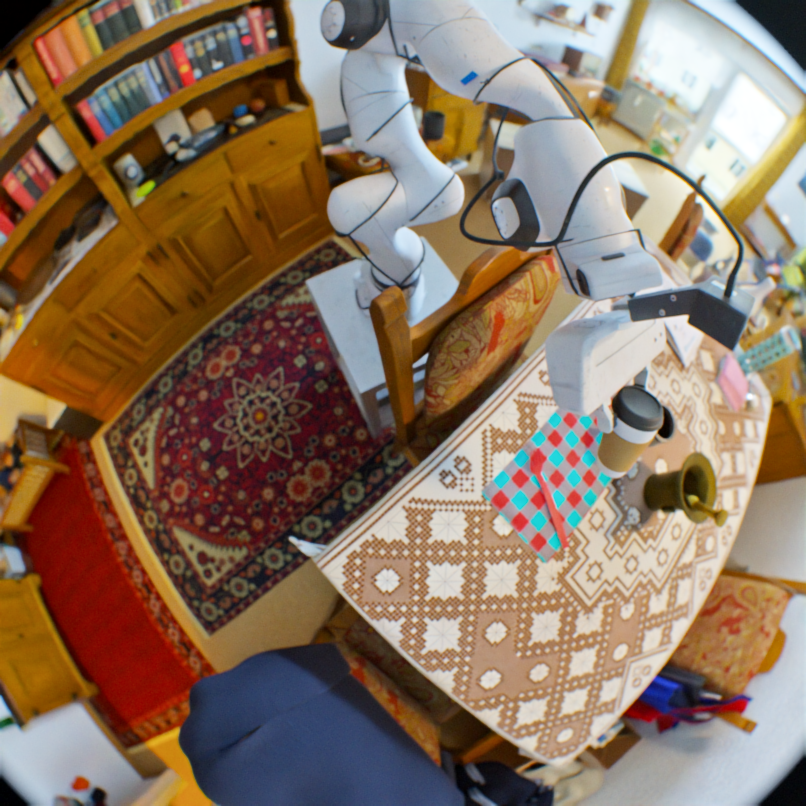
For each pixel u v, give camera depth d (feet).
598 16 2.835
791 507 1.708
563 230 0.694
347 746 1.094
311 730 1.101
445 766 1.480
